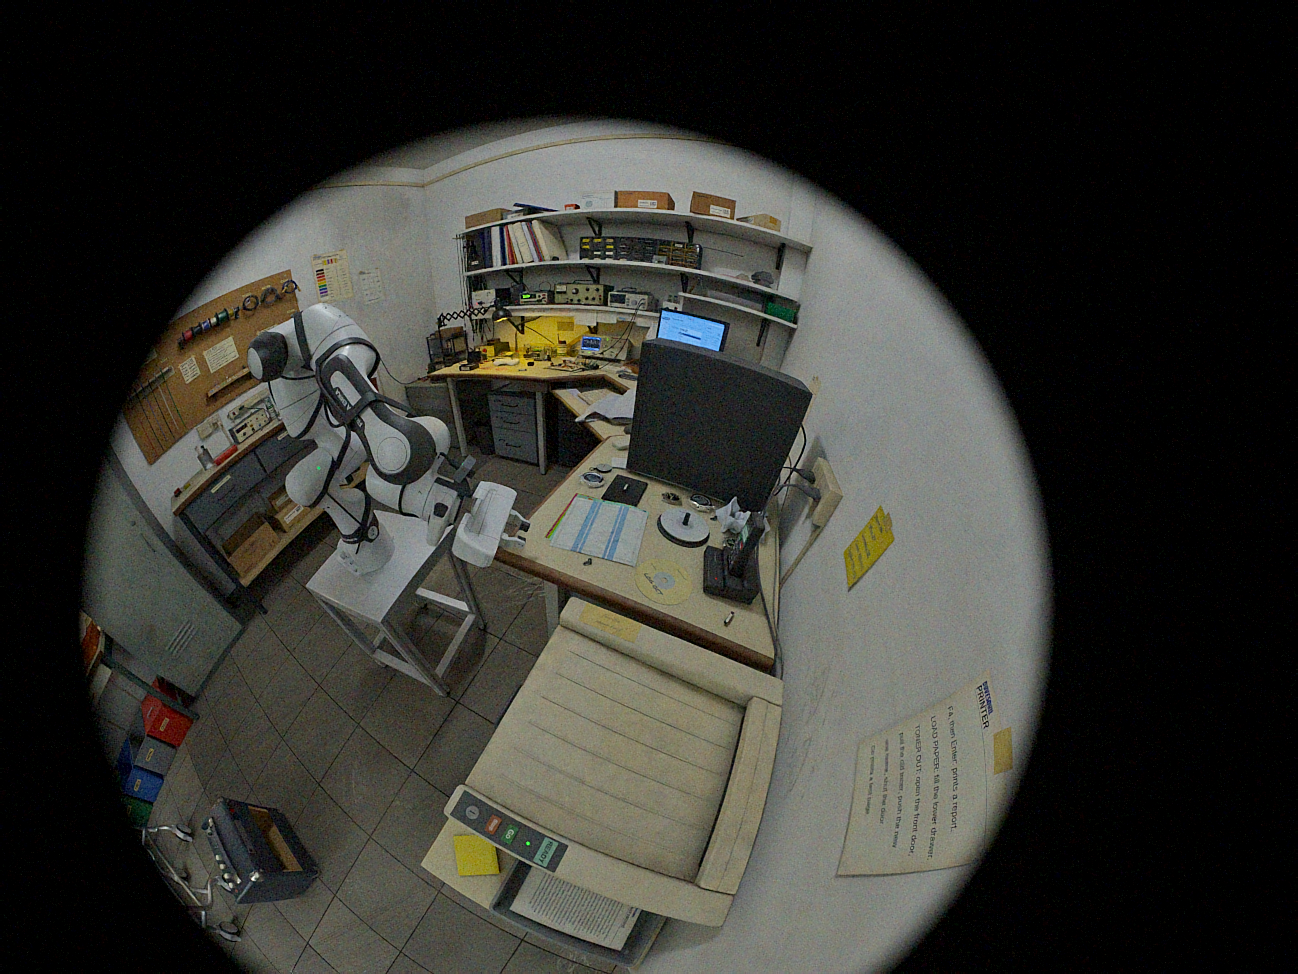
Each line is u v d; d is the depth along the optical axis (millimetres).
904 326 182
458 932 678
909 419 225
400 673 1270
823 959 94
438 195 965
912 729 160
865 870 126
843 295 385
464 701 1211
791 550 663
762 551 676
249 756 935
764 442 591
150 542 617
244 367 881
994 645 90
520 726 394
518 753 374
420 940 635
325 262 880
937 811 92
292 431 467
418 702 1197
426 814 936
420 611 1465
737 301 992
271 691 1150
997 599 93
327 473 572
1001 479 82
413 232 1193
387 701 1189
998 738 63
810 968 97
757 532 482
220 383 787
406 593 819
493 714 1184
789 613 568
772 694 393
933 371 150
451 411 2170
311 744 1034
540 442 1956
